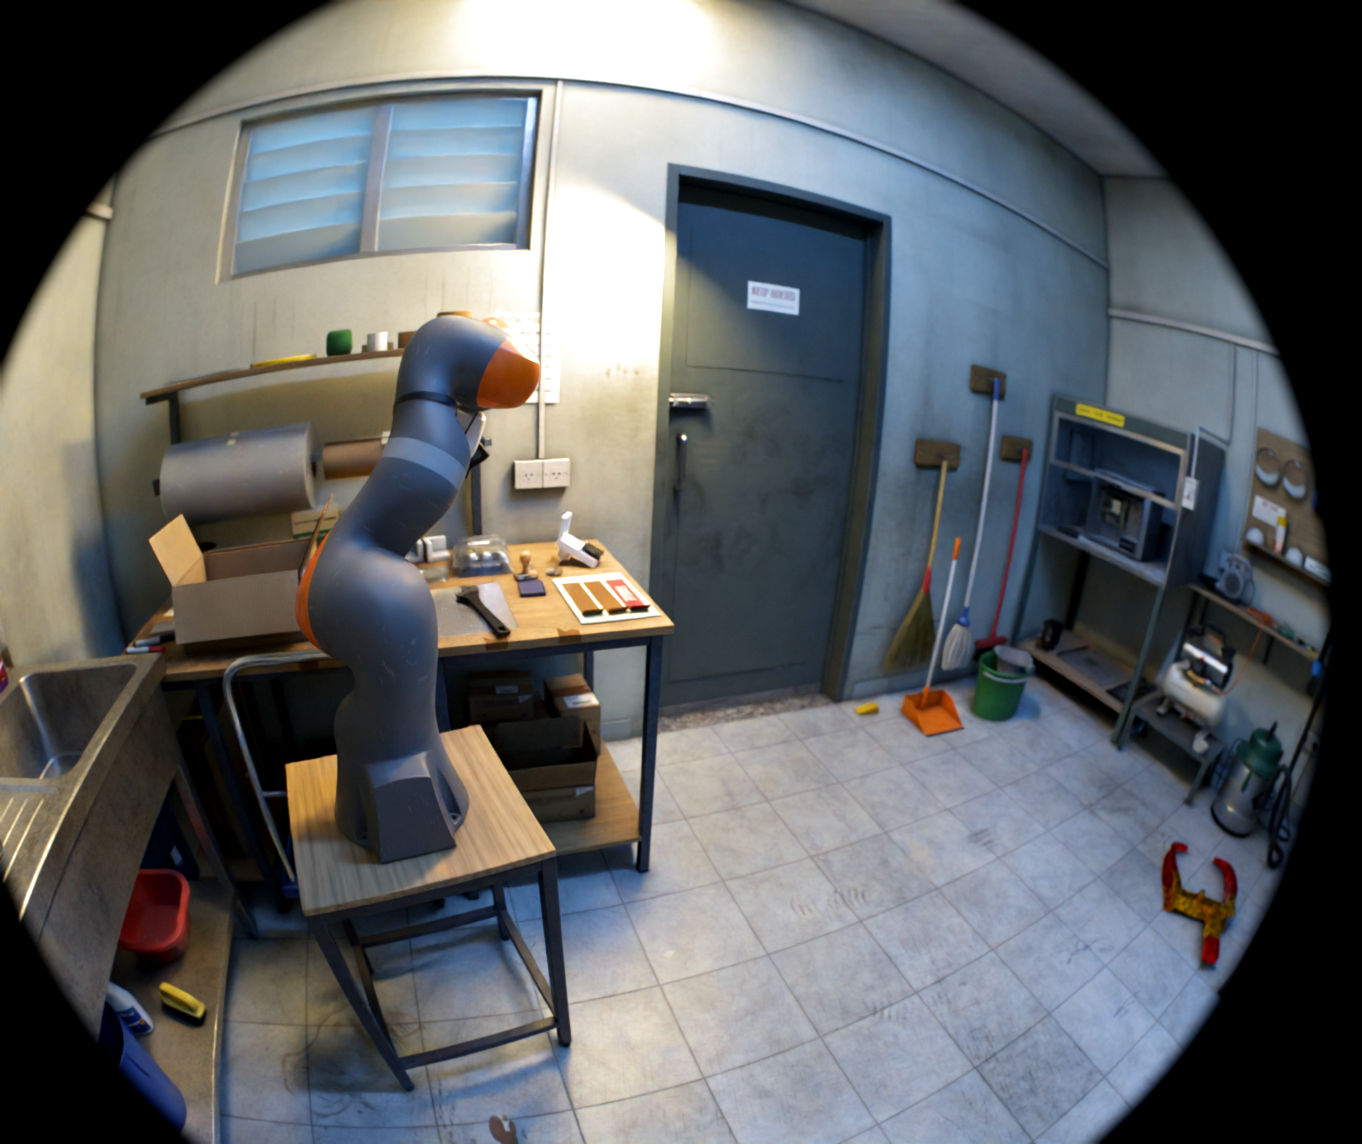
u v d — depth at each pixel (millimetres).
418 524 889
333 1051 1064
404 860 882
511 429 1849
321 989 1228
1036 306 2268
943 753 2335
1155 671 2533
